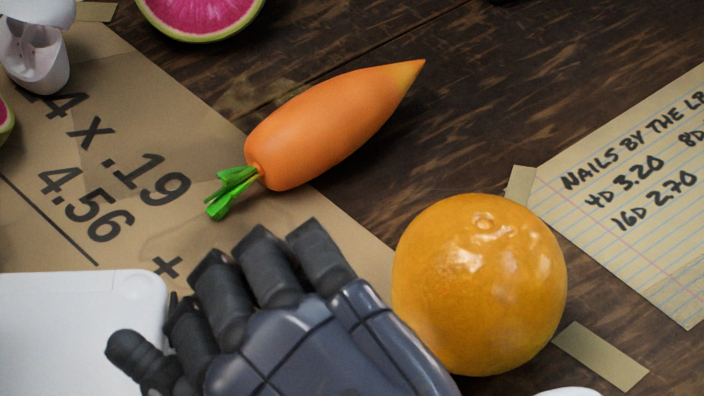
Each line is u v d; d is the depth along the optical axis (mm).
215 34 923
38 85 907
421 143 887
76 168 883
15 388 703
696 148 877
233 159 884
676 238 836
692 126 888
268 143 839
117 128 902
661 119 892
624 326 802
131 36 953
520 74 920
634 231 840
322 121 843
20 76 911
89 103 916
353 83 855
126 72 931
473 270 722
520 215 742
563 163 873
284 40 945
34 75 904
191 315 646
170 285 827
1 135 863
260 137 841
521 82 915
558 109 900
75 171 882
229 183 840
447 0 963
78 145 894
